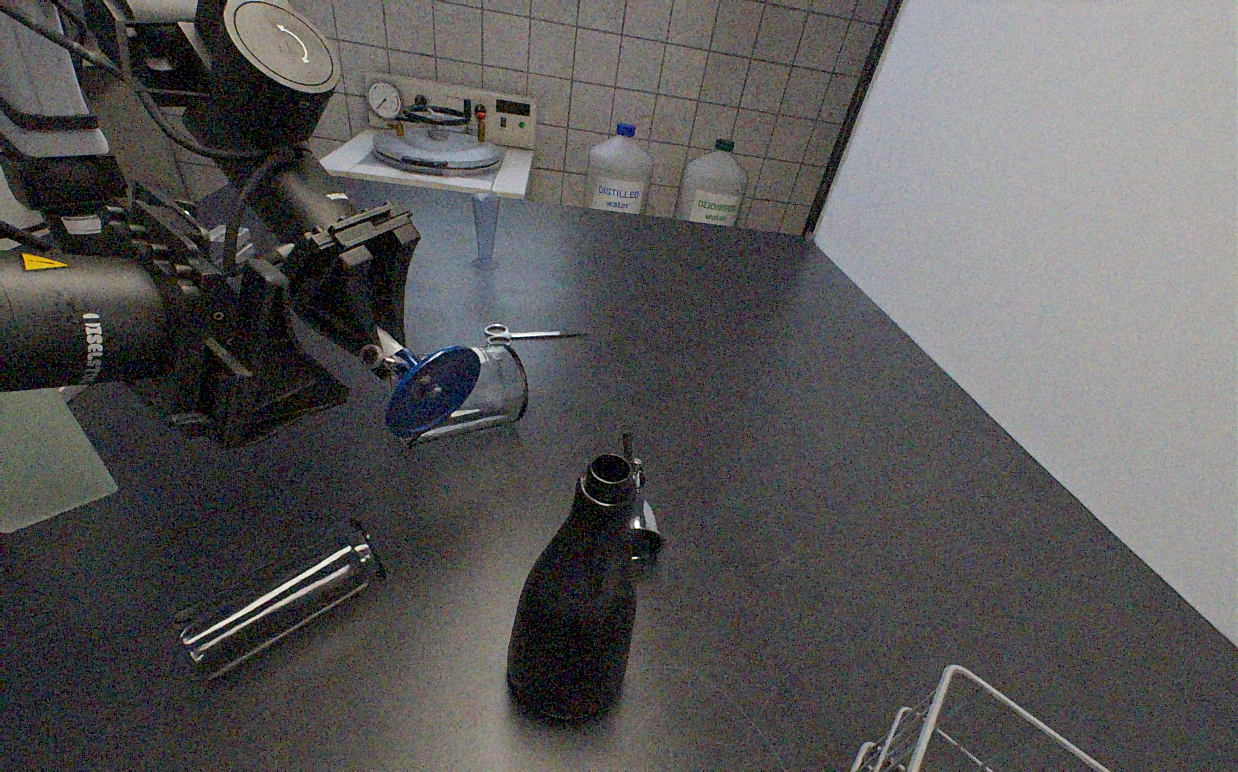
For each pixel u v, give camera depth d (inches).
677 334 32.54
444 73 68.72
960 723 15.86
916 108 38.65
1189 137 22.39
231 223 12.71
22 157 21.04
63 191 22.28
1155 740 16.50
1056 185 27.67
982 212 32.10
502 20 65.80
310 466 19.88
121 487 17.95
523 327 30.41
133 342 9.15
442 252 36.90
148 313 9.25
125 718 12.91
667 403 26.62
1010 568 21.19
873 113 43.78
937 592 19.65
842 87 73.16
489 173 59.48
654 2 65.83
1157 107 23.61
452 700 14.21
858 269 44.25
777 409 27.69
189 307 9.21
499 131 69.17
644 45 68.48
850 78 72.56
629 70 70.04
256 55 11.41
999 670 17.48
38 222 53.81
